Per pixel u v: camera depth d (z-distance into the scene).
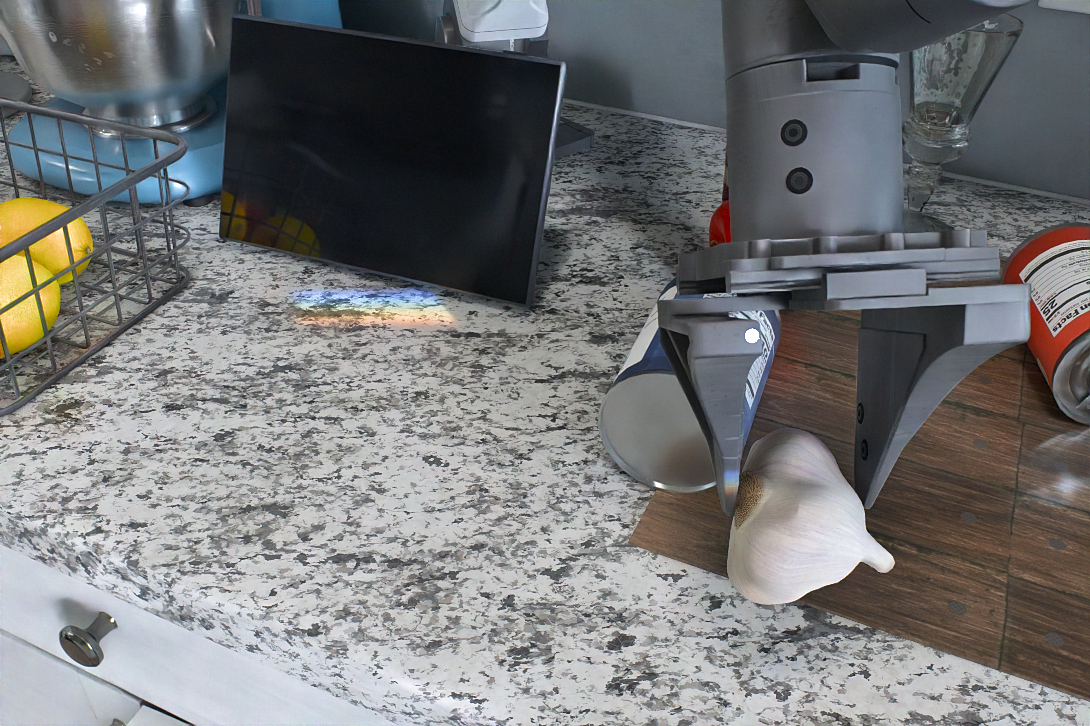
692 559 0.479
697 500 0.512
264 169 0.685
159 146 0.775
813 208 0.305
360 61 0.643
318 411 0.569
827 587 0.466
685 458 0.504
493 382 0.594
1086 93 0.765
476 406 0.575
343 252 0.679
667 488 0.516
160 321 0.640
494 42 0.737
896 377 0.339
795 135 0.304
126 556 0.477
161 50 0.717
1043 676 0.427
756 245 0.292
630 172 0.835
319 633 0.442
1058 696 0.421
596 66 0.931
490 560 0.479
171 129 0.793
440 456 0.539
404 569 0.473
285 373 0.597
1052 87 0.774
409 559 0.478
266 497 0.511
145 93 0.738
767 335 0.537
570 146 0.858
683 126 0.918
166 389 0.582
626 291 0.681
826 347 0.627
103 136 0.787
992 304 0.283
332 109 0.658
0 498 0.507
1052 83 0.772
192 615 0.474
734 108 0.322
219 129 0.804
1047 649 0.439
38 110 0.673
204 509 0.503
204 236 0.732
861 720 0.410
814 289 0.299
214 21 0.735
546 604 0.457
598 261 0.713
